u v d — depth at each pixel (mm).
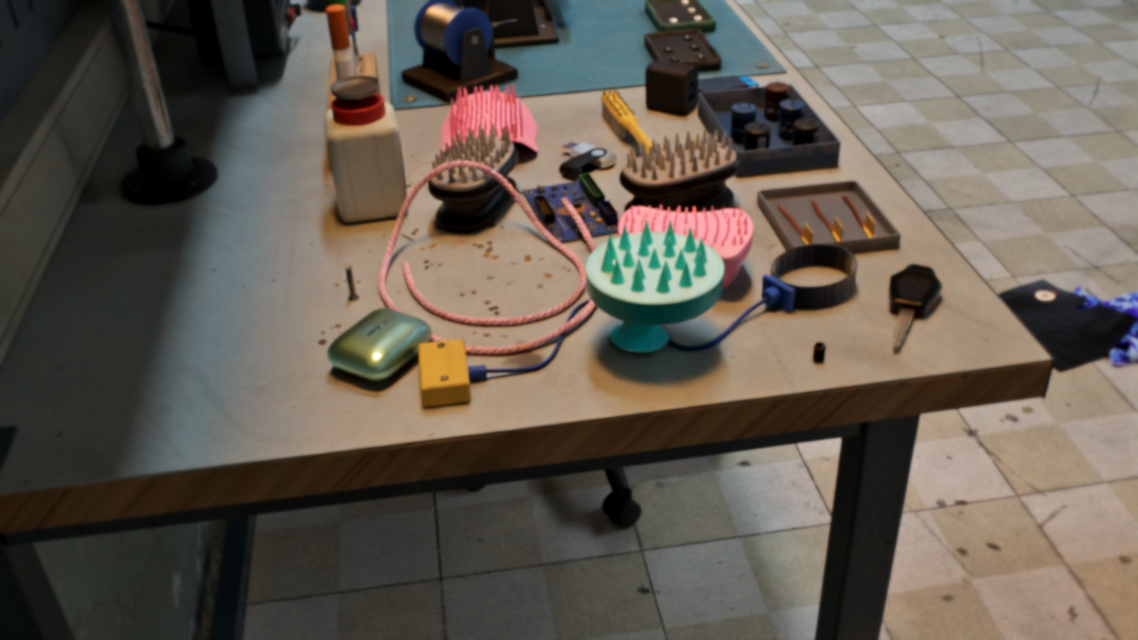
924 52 3338
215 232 890
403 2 1358
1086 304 2170
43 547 926
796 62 3304
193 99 1131
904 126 2899
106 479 644
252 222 902
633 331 730
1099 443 1829
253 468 655
